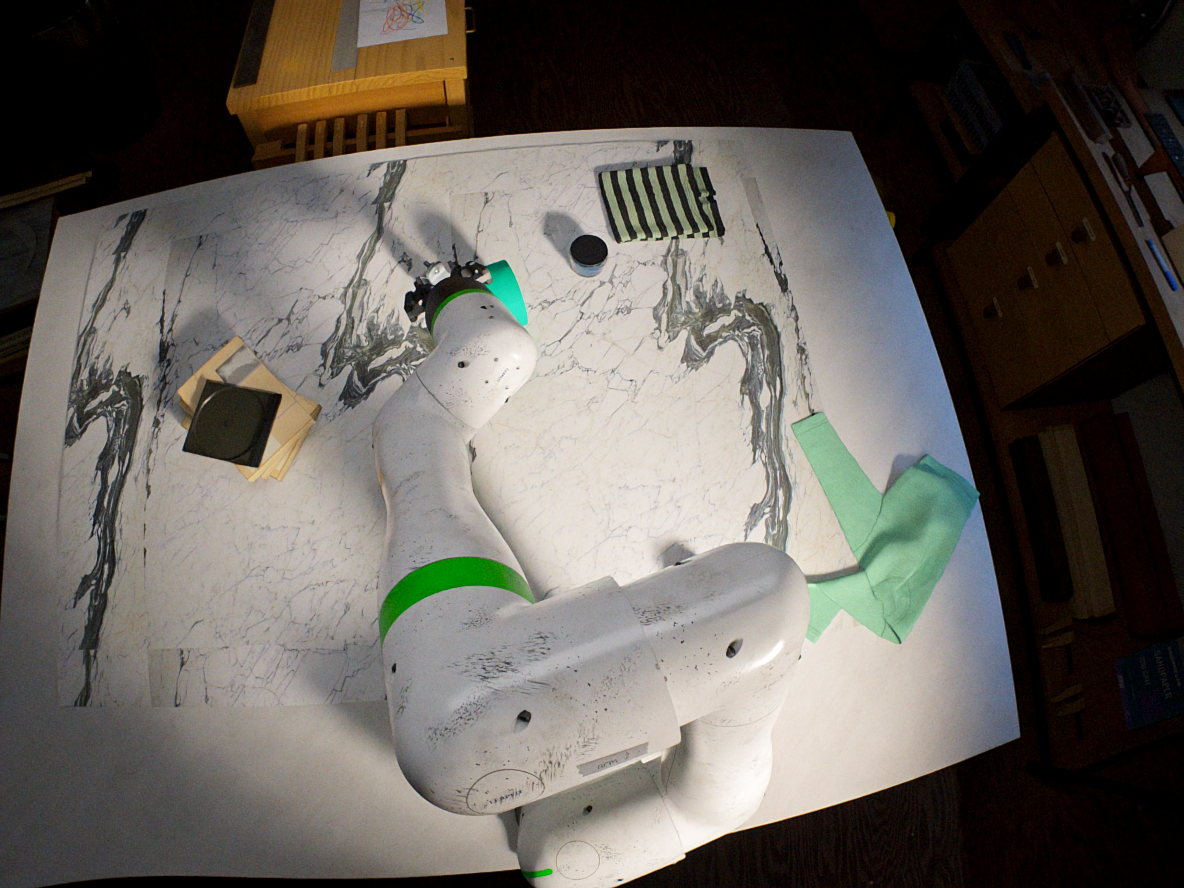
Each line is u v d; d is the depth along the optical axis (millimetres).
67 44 1611
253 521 948
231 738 847
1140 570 1607
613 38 2378
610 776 702
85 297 1041
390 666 404
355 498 972
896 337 1133
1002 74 1576
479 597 425
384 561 498
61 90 1714
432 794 349
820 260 1170
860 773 899
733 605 389
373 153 1174
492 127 2181
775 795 883
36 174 2029
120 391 992
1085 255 1364
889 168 2280
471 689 357
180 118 2140
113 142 2023
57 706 823
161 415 985
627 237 1125
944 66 2286
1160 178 1228
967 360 1915
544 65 2299
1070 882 1527
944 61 2382
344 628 913
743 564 407
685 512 1004
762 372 1086
